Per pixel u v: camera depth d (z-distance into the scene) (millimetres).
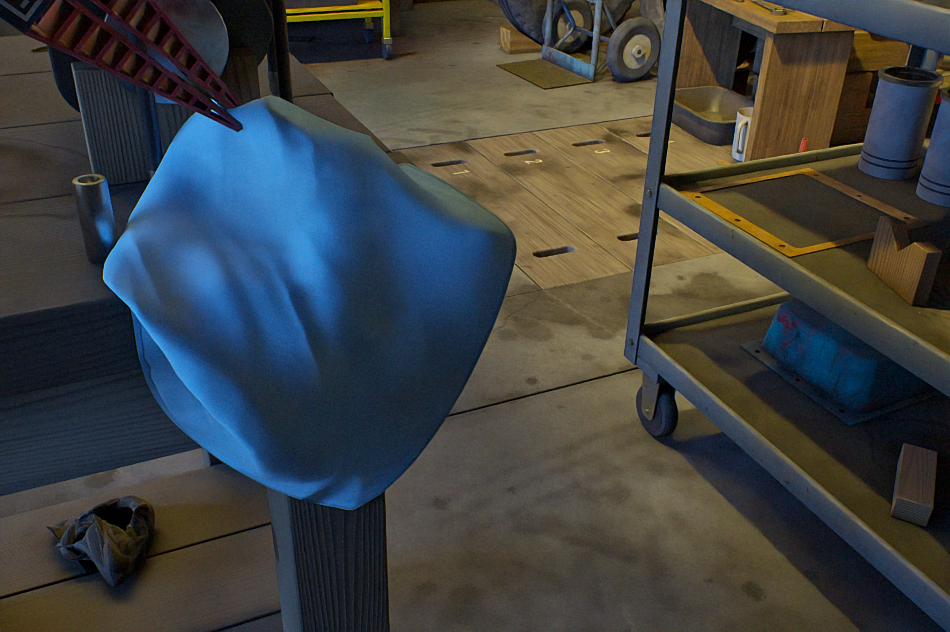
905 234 1183
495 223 555
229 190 517
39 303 456
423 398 566
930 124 3296
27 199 568
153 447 558
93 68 553
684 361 1550
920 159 1617
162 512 1059
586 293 2147
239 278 482
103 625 917
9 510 1478
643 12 3852
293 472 509
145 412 544
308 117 513
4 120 695
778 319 1540
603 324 2025
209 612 933
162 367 489
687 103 3327
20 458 525
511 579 1371
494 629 1289
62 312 454
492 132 3124
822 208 1419
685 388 1493
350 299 501
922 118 1480
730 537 1457
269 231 506
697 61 3298
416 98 3443
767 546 1441
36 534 1024
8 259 497
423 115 3269
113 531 969
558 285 2183
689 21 3215
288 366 489
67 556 967
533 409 1745
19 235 523
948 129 1392
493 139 3066
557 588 1357
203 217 511
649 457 1627
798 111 2780
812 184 1504
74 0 420
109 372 480
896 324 1080
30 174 602
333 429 518
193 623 921
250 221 511
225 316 474
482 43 4190
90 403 527
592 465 1604
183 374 460
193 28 557
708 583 1372
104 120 568
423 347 546
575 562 1403
